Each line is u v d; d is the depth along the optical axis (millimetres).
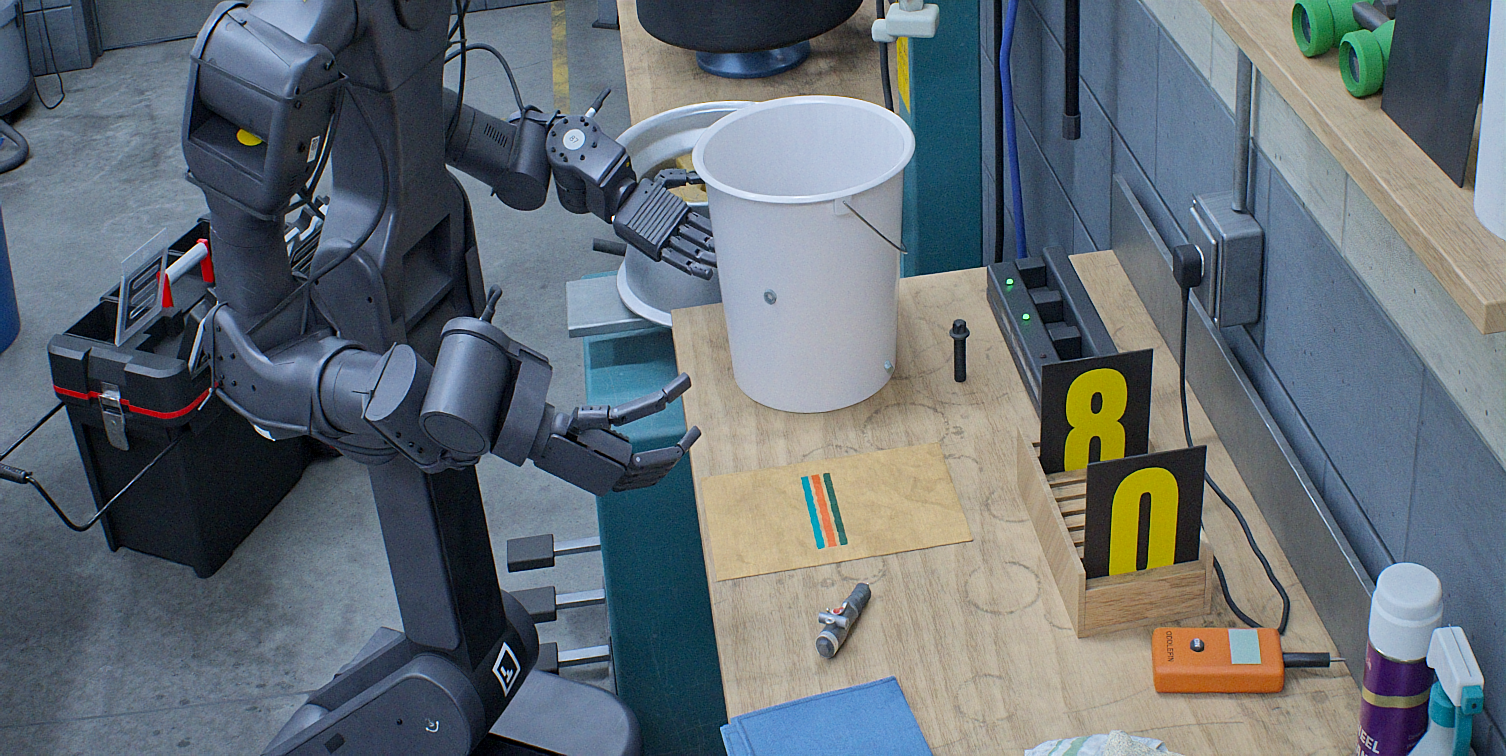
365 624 3524
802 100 2377
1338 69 1414
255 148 1914
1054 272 2419
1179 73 2310
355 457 2232
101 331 3713
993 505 2105
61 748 3228
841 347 2249
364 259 2110
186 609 3576
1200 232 2090
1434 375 1638
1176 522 1885
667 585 2971
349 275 2121
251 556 3721
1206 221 2089
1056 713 1806
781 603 1975
